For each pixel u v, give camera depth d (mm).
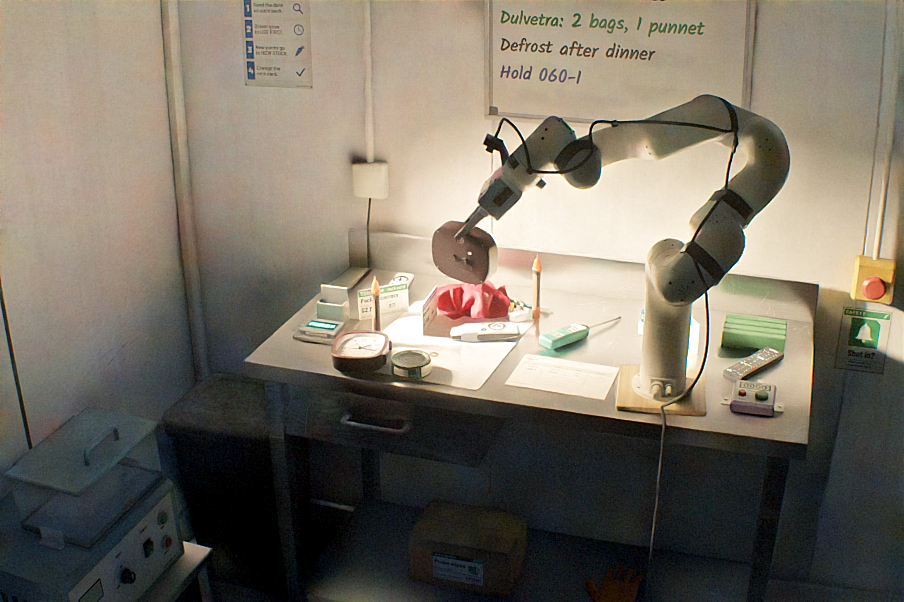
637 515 2888
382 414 2292
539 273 2474
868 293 2360
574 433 2857
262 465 2766
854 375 2536
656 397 2083
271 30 2707
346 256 2884
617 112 2487
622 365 2267
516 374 2259
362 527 2908
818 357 2551
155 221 2874
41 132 2359
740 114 2050
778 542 2776
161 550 2303
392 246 2777
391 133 2707
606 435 2827
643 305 2584
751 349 2344
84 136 2520
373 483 3020
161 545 2302
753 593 2168
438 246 2176
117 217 2700
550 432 2880
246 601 2938
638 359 2318
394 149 2721
